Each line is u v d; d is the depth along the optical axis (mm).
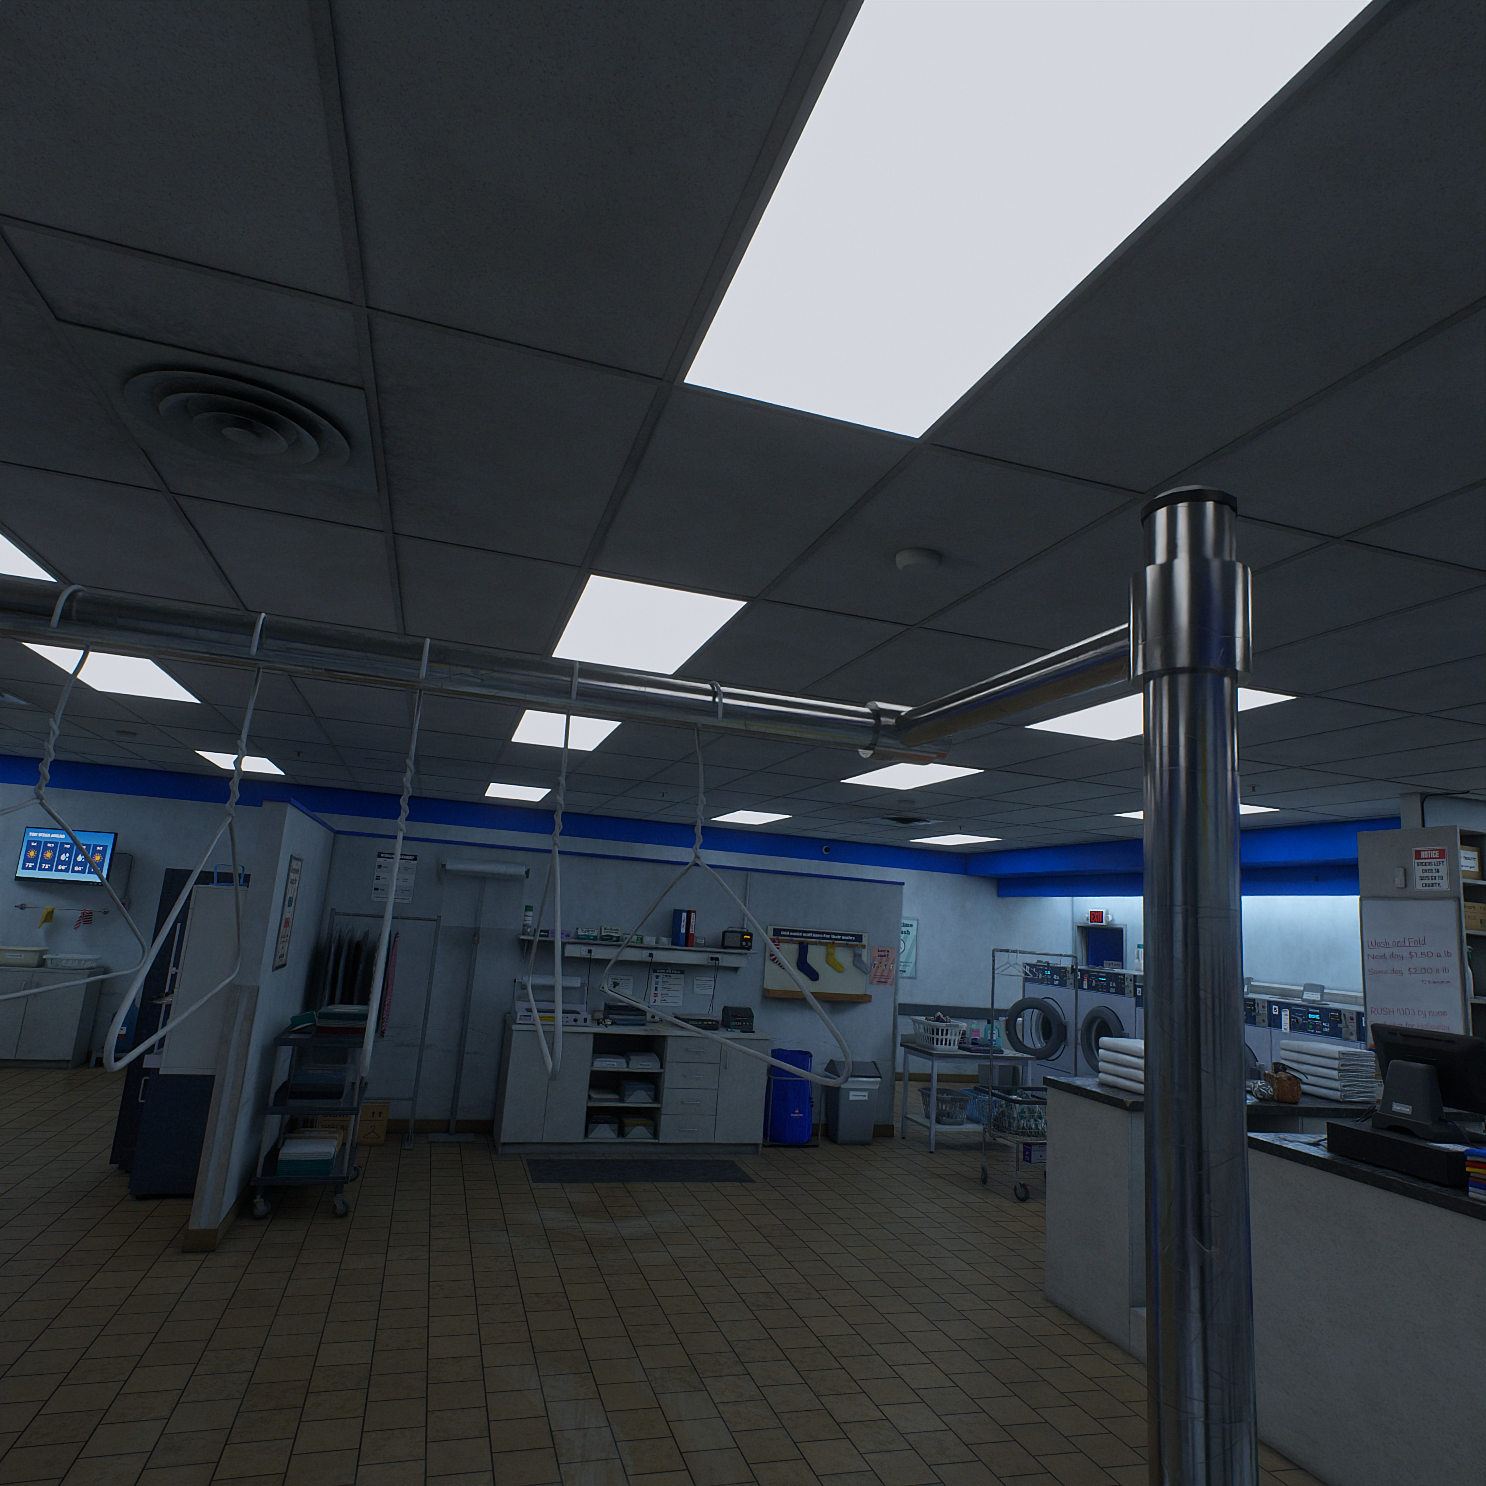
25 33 1352
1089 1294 4652
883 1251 5477
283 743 7568
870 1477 3220
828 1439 3434
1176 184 1440
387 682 500
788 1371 3924
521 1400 3544
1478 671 3619
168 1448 3118
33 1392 3407
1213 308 1714
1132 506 2476
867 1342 4256
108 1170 5992
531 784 8948
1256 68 1251
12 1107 7443
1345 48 1221
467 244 1690
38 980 9050
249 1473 3011
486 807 10907
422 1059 7240
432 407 2251
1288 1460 3571
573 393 2142
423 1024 7275
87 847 9447
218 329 2010
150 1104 5547
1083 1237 4737
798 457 2353
